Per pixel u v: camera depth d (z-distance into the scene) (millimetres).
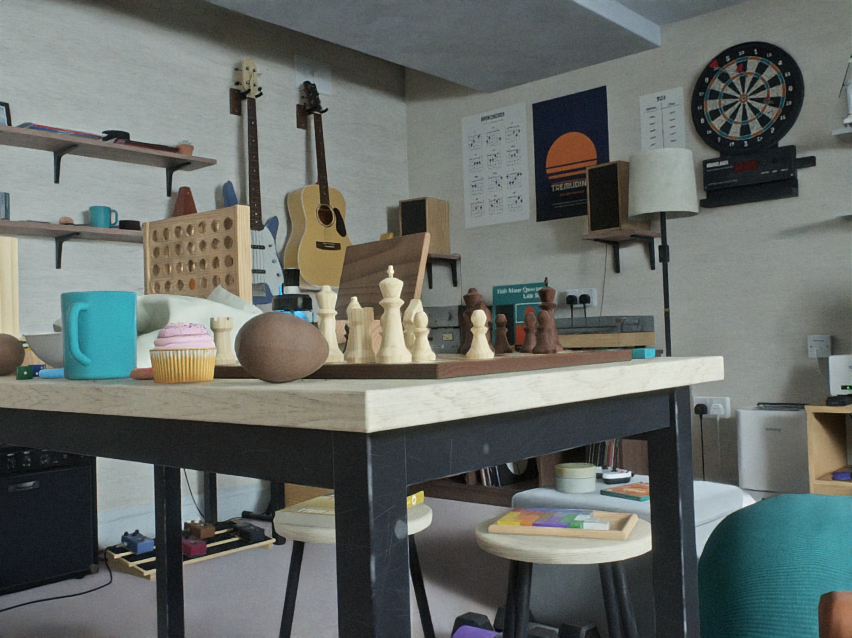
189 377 776
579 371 760
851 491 2803
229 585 2766
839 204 3290
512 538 1351
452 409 622
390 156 4708
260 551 3201
